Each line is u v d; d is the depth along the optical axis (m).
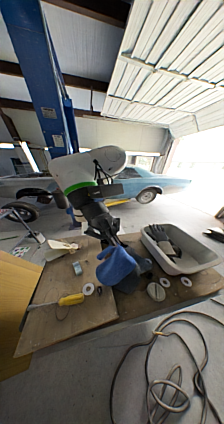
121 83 1.818
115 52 1.714
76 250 0.529
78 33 1.489
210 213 3.115
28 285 0.922
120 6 1.238
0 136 3.443
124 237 0.716
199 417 0.577
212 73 1.561
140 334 0.853
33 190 2.628
